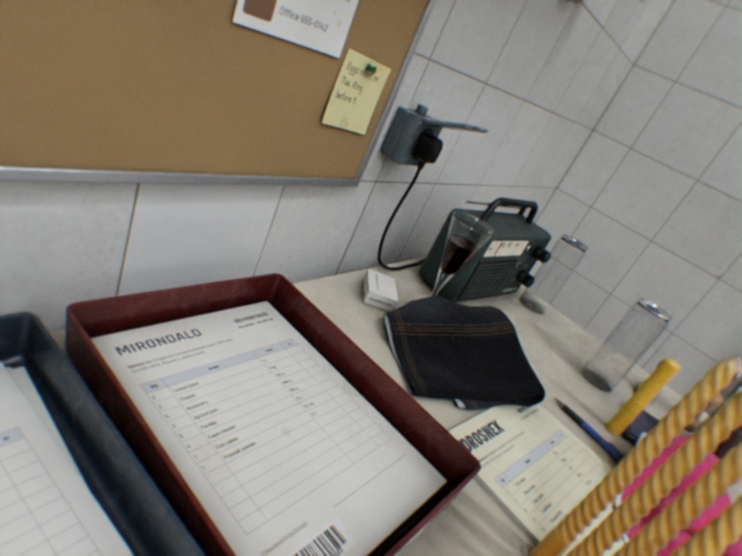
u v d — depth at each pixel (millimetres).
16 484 325
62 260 479
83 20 360
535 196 1473
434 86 759
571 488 556
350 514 399
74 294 512
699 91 1323
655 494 360
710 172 1333
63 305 510
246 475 391
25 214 428
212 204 575
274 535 358
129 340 461
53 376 387
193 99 460
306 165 629
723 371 345
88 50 374
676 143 1370
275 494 387
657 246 1434
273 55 495
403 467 465
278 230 691
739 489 718
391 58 625
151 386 427
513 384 651
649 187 1425
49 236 455
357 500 413
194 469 377
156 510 318
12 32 334
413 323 687
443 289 846
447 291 840
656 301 1456
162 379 438
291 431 447
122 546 319
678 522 336
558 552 436
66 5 347
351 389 530
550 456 590
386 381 524
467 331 700
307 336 590
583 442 658
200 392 443
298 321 597
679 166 1373
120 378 421
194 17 416
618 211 1483
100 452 354
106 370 383
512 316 920
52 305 501
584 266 1565
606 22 1090
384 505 420
